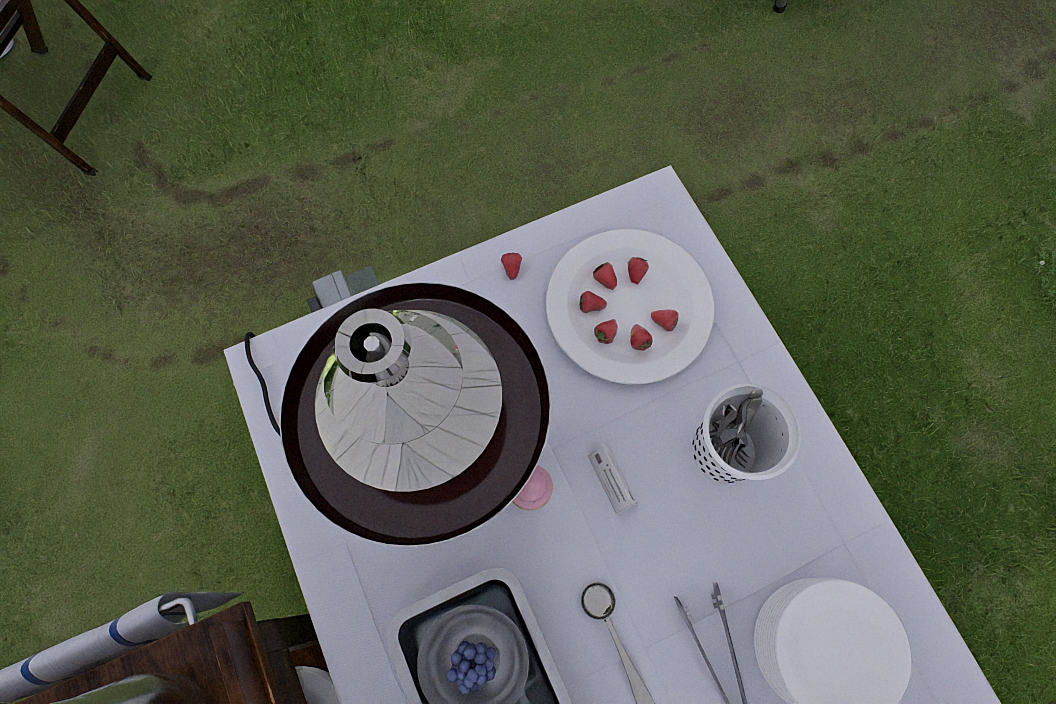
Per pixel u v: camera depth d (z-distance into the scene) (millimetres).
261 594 1583
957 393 1725
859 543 876
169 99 2081
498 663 806
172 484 1674
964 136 1995
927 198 1923
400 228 1911
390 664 835
